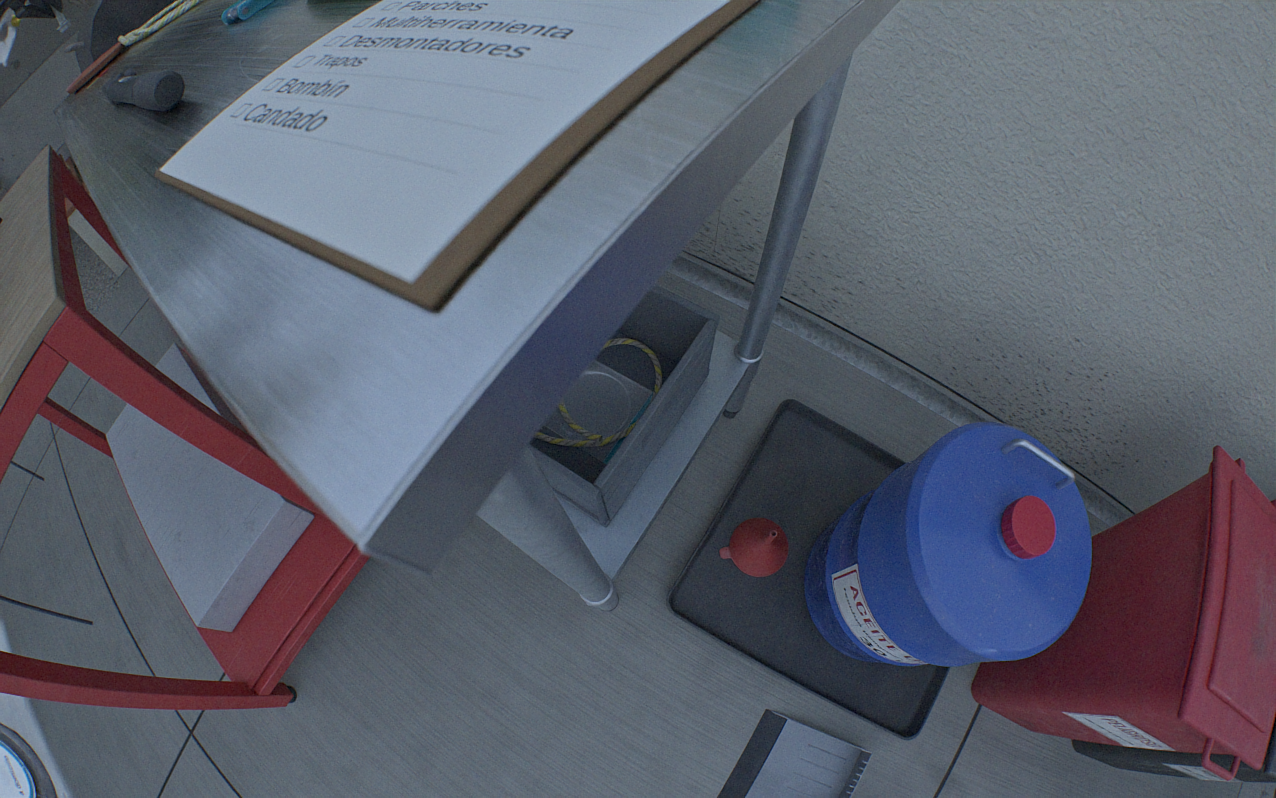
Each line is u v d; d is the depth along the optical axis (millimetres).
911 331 1036
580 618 902
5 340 212
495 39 179
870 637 666
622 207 133
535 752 792
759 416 1072
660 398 635
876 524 622
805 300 1170
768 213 1021
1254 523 338
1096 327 702
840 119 746
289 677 832
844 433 1014
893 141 719
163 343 1231
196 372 906
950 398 1080
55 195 362
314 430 106
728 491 1003
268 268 131
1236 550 329
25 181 395
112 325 1296
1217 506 368
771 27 190
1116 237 560
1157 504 518
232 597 706
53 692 279
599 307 143
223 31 288
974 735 755
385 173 139
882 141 732
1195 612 334
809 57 189
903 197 795
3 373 196
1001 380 964
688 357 660
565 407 793
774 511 974
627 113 155
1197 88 297
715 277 1234
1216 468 393
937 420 1057
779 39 184
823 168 850
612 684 848
